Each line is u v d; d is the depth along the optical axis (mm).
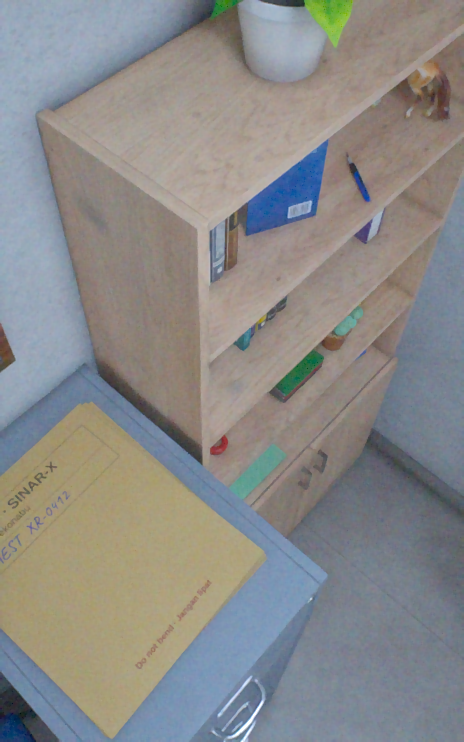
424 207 1699
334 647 2406
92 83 1002
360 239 1634
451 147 1403
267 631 1159
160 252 953
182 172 899
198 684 1114
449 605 2488
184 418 1301
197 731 1080
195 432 1307
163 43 1063
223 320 1142
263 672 1385
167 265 963
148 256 986
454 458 2495
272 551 1231
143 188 883
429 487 2724
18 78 902
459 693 2336
